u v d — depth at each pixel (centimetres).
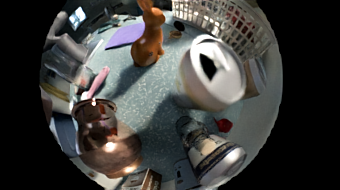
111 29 33.0
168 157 9.2
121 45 22.6
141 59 13.6
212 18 29.5
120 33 25.5
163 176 5.7
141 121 13.2
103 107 8.4
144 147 10.6
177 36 20.3
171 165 7.9
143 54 12.9
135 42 12.1
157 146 10.7
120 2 120.0
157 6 239.3
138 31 23.6
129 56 20.0
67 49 9.6
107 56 21.7
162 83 16.0
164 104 14.3
